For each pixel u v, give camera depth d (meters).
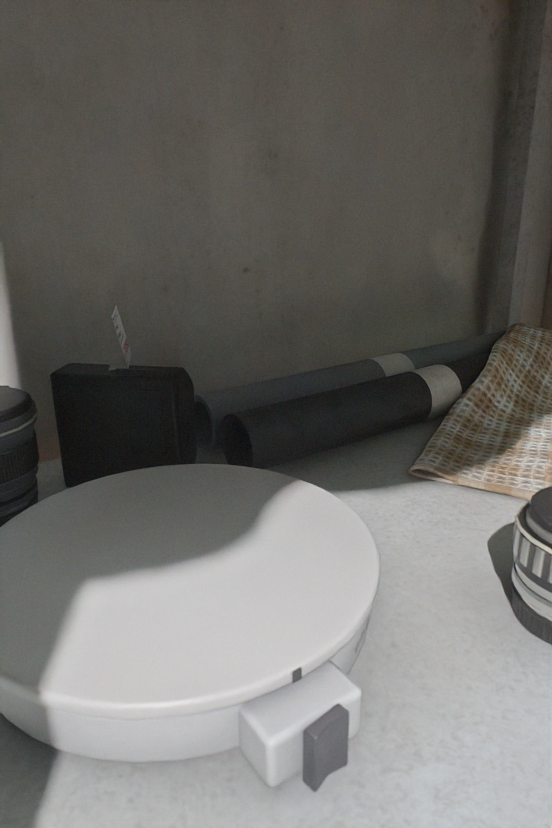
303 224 0.603
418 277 0.715
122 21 0.460
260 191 0.566
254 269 0.585
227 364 0.597
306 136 0.577
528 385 0.604
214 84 0.513
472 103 0.687
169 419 0.416
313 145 0.585
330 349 0.668
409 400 0.533
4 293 0.465
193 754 0.227
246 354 0.607
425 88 0.643
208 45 0.502
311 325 0.644
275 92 0.547
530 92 0.678
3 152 0.439
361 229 0.646
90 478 0.443
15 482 0.382
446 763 0.233
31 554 0.301
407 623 0.308
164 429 0.420
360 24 0.577
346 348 0.681
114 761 0.235
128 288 0.520
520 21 0.695
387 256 0.678
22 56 0.430
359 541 0.309
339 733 0.221
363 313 0.681
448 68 0.653
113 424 0.425
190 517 0.333
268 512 0.338
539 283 0.854
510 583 0.338
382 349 0.714
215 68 0.510
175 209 0.524
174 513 0.338
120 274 0.512
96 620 0.254
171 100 0.497
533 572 0.287
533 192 0.717
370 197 0.641
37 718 0.231
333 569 0.287
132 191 0.499
